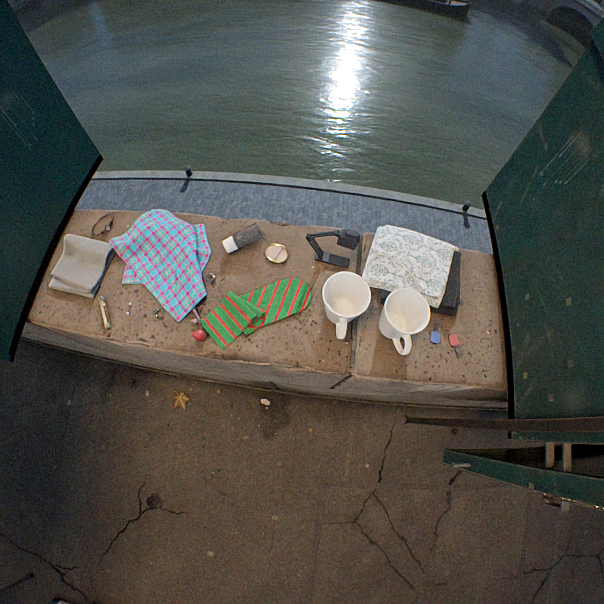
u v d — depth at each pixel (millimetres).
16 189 477
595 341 350
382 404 1394
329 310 516
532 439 451
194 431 1307
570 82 374
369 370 573
